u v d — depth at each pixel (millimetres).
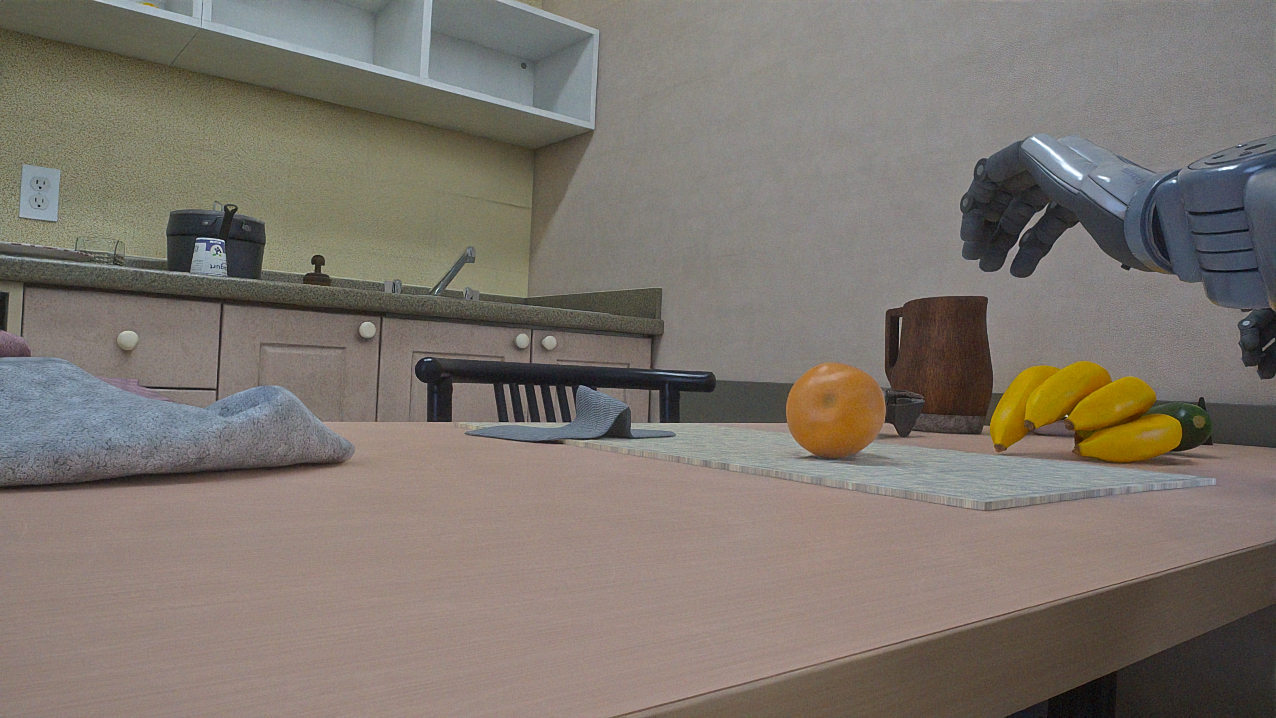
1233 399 1180
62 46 1864
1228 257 458
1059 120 1386
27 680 145
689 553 280
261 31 2115
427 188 2410
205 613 189
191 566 230
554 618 199
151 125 1977
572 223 2449
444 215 2443
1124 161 596
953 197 1528
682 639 187
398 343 1723
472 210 2498
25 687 142
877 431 591
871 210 1662
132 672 151
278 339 1578
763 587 238
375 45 2285
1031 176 686
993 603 231
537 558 262
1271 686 1128
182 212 1765
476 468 490
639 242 2210
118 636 170
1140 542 338
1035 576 267
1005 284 1445
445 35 2424
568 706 147
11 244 1421
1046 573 272
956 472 551
